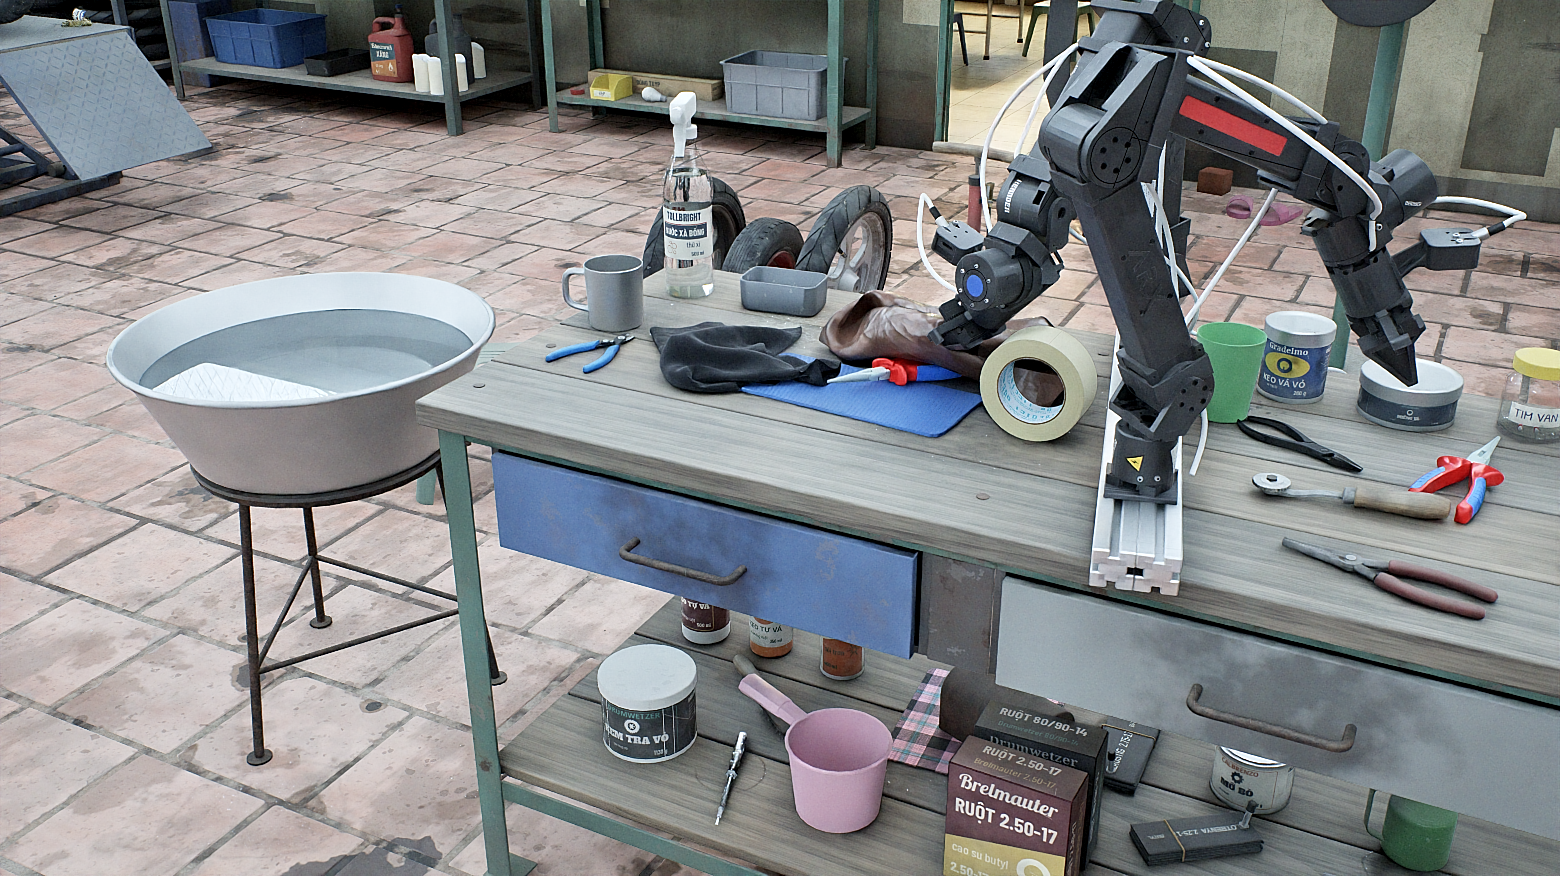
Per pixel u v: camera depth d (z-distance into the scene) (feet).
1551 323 13.303
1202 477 5.040
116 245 15.575
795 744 6.123
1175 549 4.306
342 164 18.752
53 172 17.727
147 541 9.624
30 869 6.781
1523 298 13.929
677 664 6.526
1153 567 4.291
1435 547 4.587
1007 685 4.891
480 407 5.607
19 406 11.680
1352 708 4.337
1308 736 4.302
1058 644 4.734
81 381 12.136
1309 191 4.316
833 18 17.759
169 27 21.924
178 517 9.930
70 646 8.478
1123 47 4.105
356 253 15.318
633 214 16.658
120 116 16.072
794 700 6.850
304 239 15.767
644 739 6.367
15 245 15.578
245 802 7.197
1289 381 5.586
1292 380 5.581
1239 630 5.134
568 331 6.360
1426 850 5.733
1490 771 4.212
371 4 22.747
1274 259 15.075
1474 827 6.030
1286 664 4.383
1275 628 4.330
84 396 11.862
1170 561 4.269
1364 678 4.283
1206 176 17.288
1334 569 4.463
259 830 7.010
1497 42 15.783
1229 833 5.907
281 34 21.699
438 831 6.995
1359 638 4.219
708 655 7.222
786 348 6.165
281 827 7.029
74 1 23.968
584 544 5.562
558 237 15.822
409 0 22.375
